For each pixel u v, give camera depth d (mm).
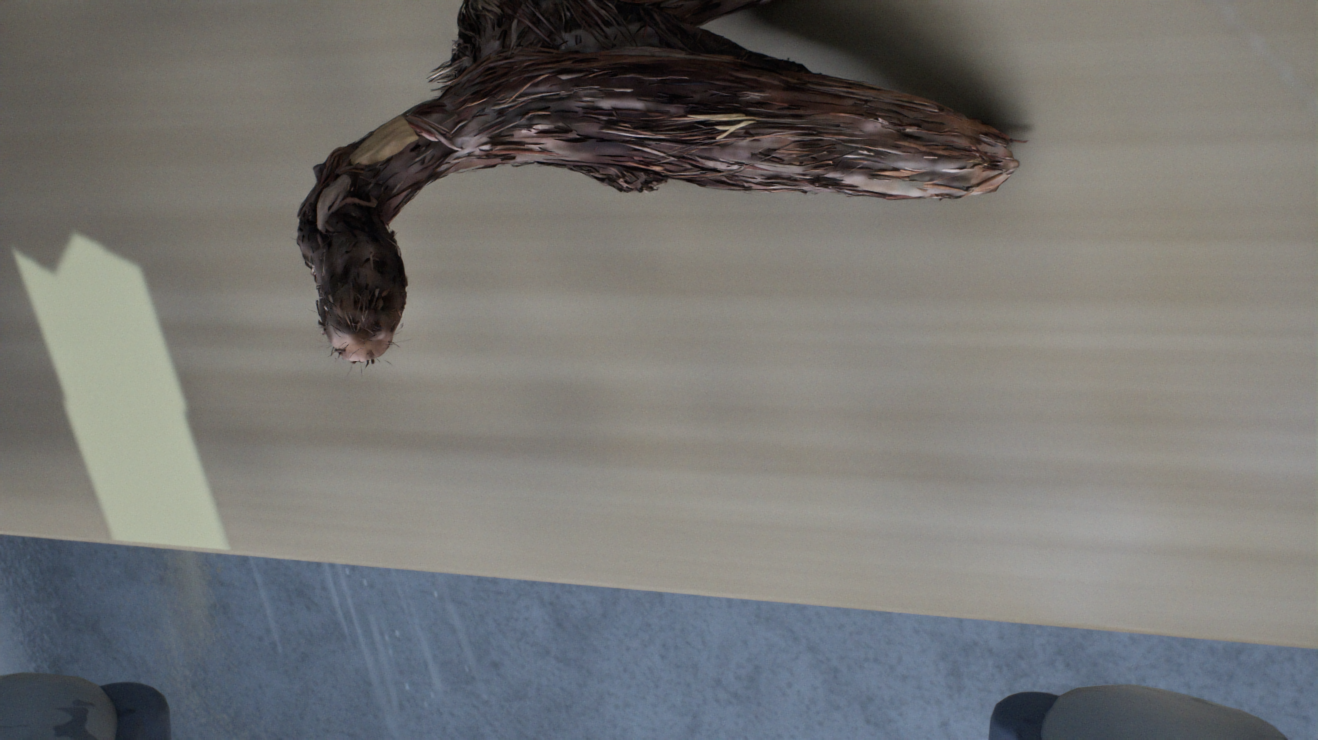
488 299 294
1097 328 255
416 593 1659
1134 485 263
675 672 1578
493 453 307
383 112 287
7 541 1852
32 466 354
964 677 1462
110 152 313
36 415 347
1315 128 232
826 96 237
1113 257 250
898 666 1483
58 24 305
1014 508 273
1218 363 250
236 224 308
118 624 1838
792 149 234
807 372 277
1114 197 246
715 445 289
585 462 300
